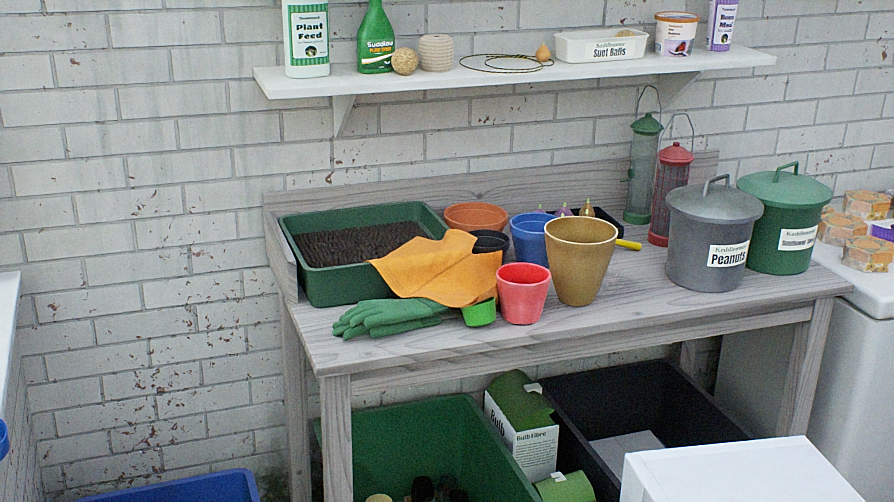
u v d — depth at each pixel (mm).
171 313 2198
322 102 2120
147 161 2043
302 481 2397
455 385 2551
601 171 2392
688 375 2609
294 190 2150
